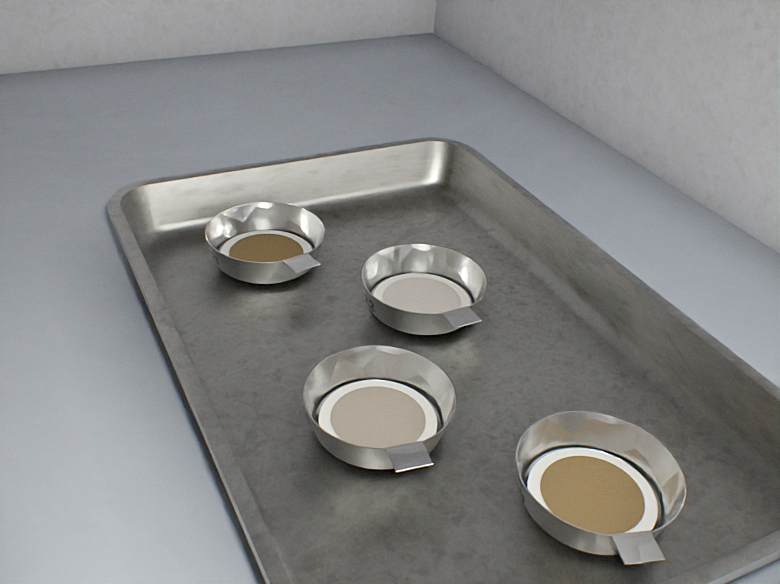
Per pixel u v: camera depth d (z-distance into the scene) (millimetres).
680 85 516
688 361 356
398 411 335
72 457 313
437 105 623
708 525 303
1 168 500
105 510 294
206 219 453
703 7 488
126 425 329
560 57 615
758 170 477
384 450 299
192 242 442
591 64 586
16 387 343
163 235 443
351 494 305
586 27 583
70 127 553
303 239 443
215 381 352
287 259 399
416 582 276
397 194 498
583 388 362
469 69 692
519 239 452
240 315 391
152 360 362
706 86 498
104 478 306
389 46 729
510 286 425
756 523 305
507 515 301
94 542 282
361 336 383
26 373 351
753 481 322
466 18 718
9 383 345
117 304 394
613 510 298
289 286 413
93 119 566
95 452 316
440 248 417
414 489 309
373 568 279
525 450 312
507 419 343
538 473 312
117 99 597
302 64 679
